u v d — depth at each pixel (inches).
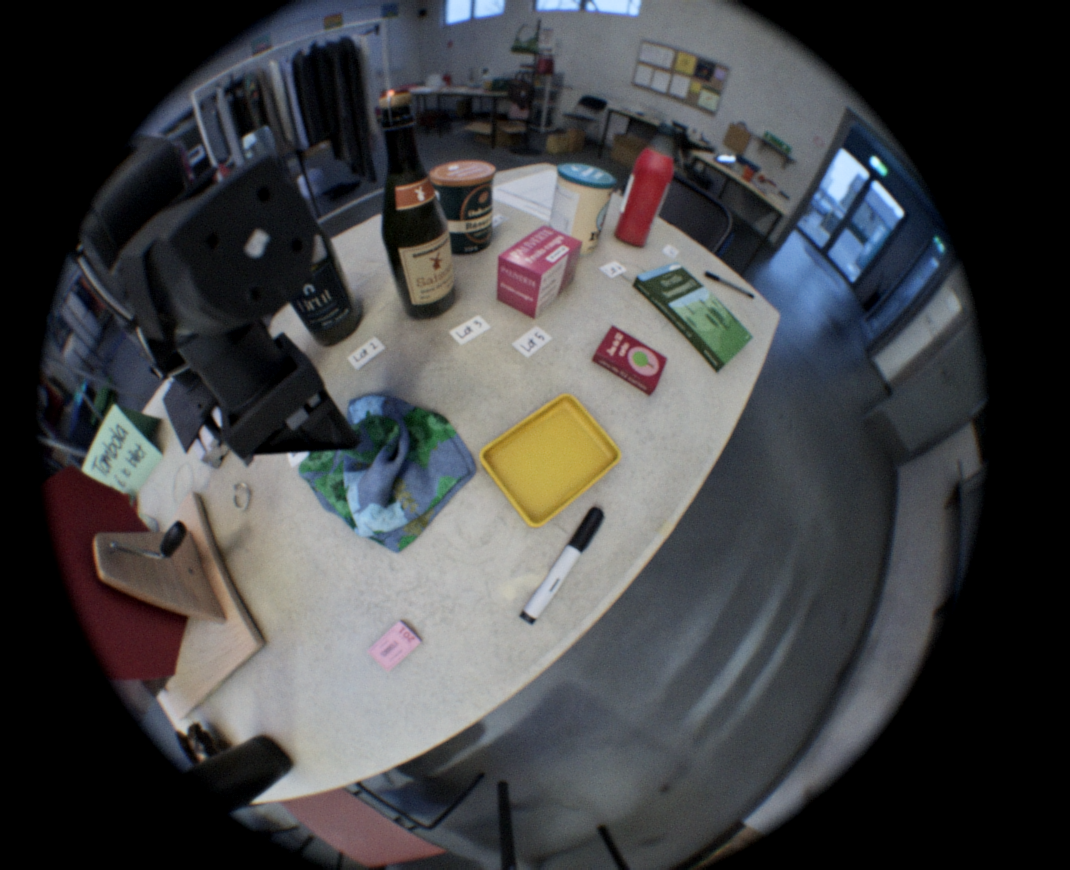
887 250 58.71
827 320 73.09
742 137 59.80
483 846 13.70
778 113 37.27
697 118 68.46
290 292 3.63
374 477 9.82
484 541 11.66
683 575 37.48
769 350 58.37
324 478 11.51
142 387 43.30
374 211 71.34
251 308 3.03
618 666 31.96
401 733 7.74
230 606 8.20
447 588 10.79
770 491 43.31
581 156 102.24
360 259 18.32
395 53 95.14
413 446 12.86
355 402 13.16
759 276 73.89
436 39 88.68
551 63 54.96
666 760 23.38
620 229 19.83
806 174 49.56
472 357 15.10
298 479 11.98
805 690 24.51
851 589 33.19
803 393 54.14
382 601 10.30
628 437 13.85
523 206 22.01
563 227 17.44
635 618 34.96
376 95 126.04
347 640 9.38
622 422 14.15
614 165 101.04
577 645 33.37
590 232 17.39
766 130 48.88
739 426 48.37
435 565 11.13
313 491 11.73
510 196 22.82
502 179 24.76
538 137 114.30
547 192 23.72
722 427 14.46
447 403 14.00
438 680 9.12
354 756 6.64
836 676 23.40
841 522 40.50
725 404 15.09
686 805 16.15
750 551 38.80
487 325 15.97
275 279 3.29
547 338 15.84
